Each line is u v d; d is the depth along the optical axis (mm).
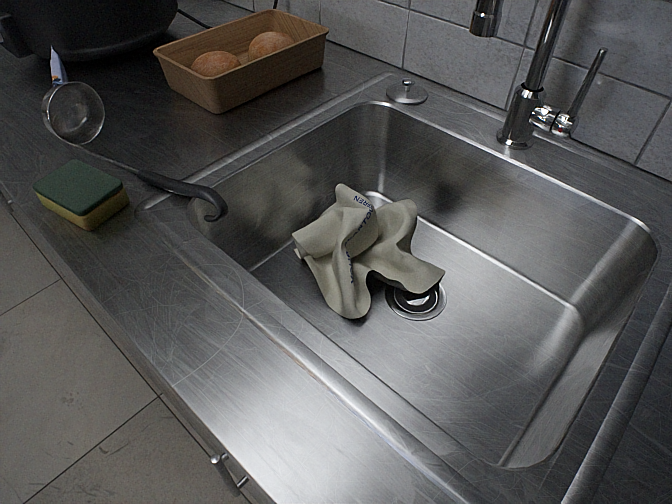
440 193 719
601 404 369
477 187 664
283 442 350
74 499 1115
